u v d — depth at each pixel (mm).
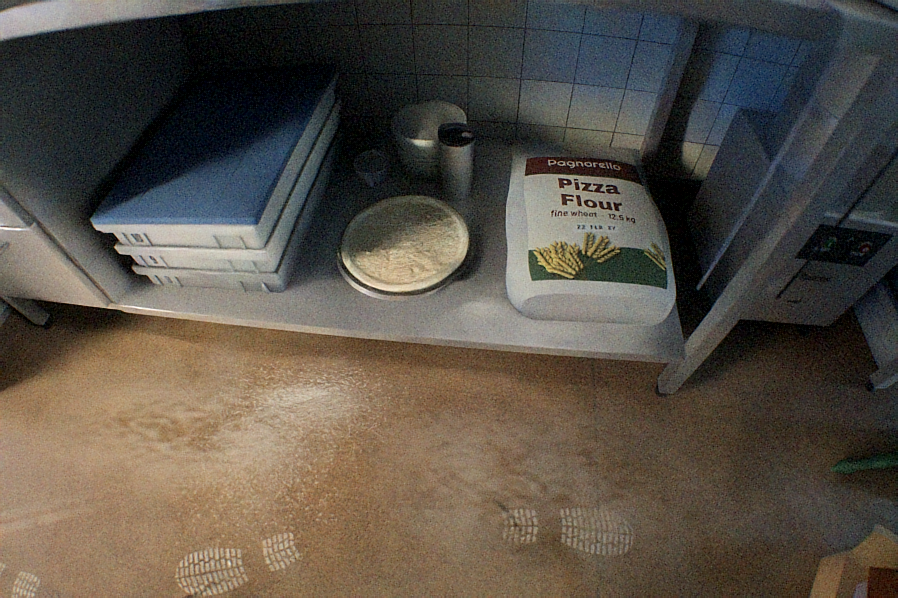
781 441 978
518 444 1006
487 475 967
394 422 1041
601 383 1089
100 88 857
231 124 988
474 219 1137
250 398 1074
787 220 578
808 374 1079
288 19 1111
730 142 1039
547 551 869
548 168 1074
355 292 1010
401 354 1145
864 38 335
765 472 937
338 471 973
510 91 1245
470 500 935
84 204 865
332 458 990
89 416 1032
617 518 902
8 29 404
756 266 659
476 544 881
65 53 751
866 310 1138
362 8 1079
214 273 950
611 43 1085
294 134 949
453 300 994
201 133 974
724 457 966
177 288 1025
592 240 931
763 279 668
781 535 851
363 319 968
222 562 848
